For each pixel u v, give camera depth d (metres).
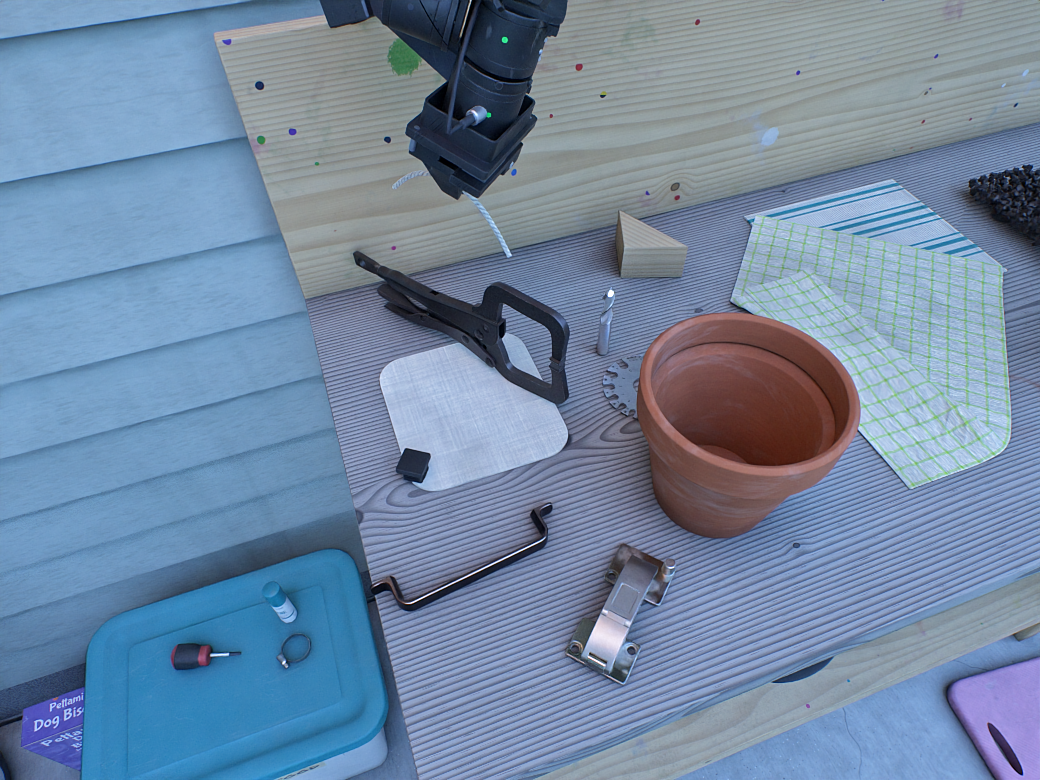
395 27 0.465
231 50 0.558
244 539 1.140
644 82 0.710
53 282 0.700
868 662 1.127
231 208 0.711
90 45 0.571
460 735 0.476
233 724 0.945
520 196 0.762
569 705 0.488
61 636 1.164
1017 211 0.802
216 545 1.127
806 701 1.090
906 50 0.797
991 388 0.664
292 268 0.792
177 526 1.069
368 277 0.772
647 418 0.486
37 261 0.681
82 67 0.579
